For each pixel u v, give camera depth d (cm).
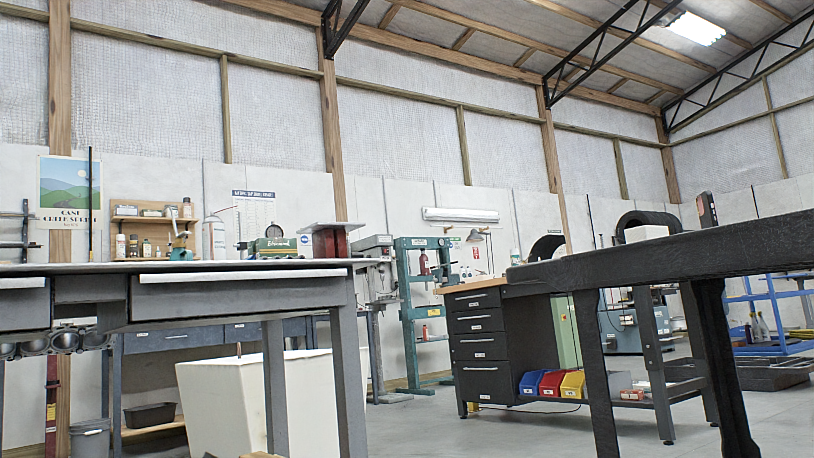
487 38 741.7
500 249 712.5
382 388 533.2
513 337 360.5
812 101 859.1
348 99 631.4
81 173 443.8
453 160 711.4
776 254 94.9
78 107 463.9
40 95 448.9
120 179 459.9
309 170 582.8
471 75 764.5
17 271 89.9
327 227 129.4
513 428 341.7
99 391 422.0
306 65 605.7
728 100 956.2
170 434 444.9
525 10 708.7
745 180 931.5
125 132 482.5
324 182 575.6
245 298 113.7
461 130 722.4
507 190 743.2
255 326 433.4
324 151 598.4
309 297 122.2
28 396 396.5
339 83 627.0
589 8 737.2
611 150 939.8
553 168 814.1
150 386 442.9
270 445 158.5
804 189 853.5
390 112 664.8
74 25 469.6
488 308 372.3
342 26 574.8
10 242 388.8
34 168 425.9
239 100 550.5
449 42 729.5
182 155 506.1
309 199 561.1
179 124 508.6
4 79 436.1
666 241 110.2
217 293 110.6
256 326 433.9
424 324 616.2
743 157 934.8
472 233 417.5
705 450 254.5
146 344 385.6
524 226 749.2
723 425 157.1
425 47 704.0
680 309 944.1
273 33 588.3
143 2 513.0
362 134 632.8
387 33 669.9
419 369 600.2
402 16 664.0
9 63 440.6
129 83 491.8
